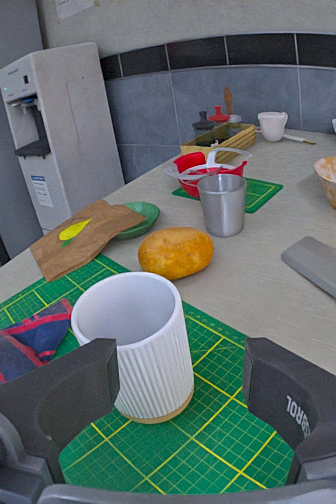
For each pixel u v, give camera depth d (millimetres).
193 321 330
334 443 55
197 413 239
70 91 1113
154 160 1389
